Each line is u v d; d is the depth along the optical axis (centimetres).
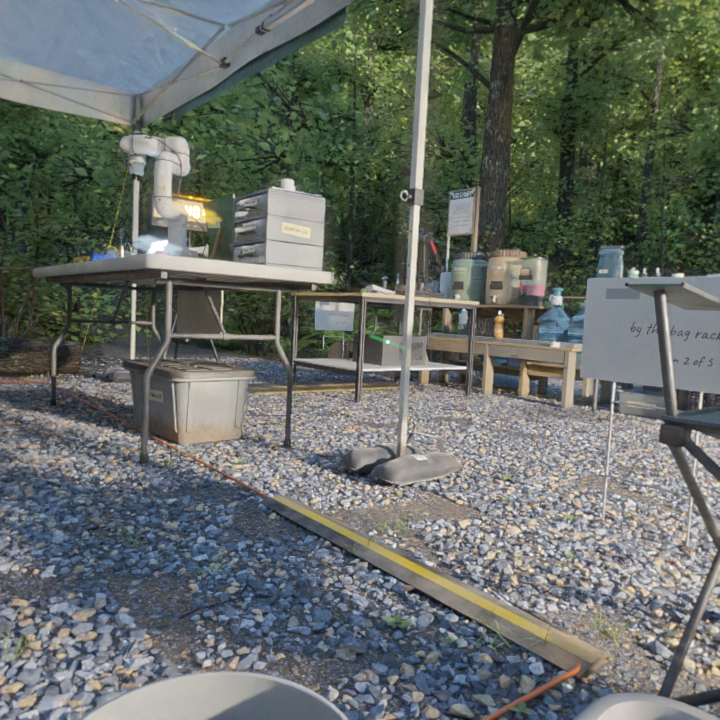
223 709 51.3
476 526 174.3
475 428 332.1
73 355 473.1
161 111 420.0
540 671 102.3
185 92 387.1
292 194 231.3
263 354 779.3
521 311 524.7
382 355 442.8
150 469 212.8
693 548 162.8
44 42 387.7
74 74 417.7
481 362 546.0
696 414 93.0
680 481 236.6
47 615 112.7
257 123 690.6
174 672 97.4
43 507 169.5
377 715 89.3
